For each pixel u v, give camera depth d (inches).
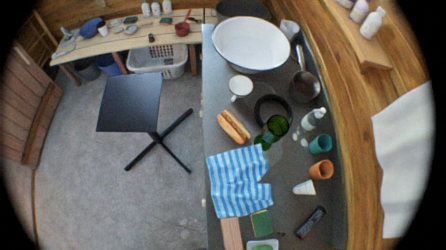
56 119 65.27
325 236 25.65
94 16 55.85
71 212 52.53
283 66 37.23
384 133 14.34
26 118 47.47
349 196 24.14
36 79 49.28
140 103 37.32
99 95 69.67
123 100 37.48
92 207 54.32
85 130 64.23
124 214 54.63
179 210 56.37
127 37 55.00
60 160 59.25
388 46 15.00
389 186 12.79
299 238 25.77
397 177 12.09
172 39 54.46
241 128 30.47
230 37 38.54
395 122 12.88
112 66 64.18
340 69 26.71
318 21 30.51
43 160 58.42
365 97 21.33
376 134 15.54
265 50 38.44
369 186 19.79
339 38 25.32
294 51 39.01
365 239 17.74
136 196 57.15
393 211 11.43
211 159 30.07
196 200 57.75
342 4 17.88
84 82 71.89
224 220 25.09
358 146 23.20
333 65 28.59
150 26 56.84
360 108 22.65
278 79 35.99
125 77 39.49
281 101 33.11
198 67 74.96
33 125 51.45
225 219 25.19
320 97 32.99
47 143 61.21
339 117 28.26
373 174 19.31
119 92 38.13
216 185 28.00
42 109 55.63
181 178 60.04
